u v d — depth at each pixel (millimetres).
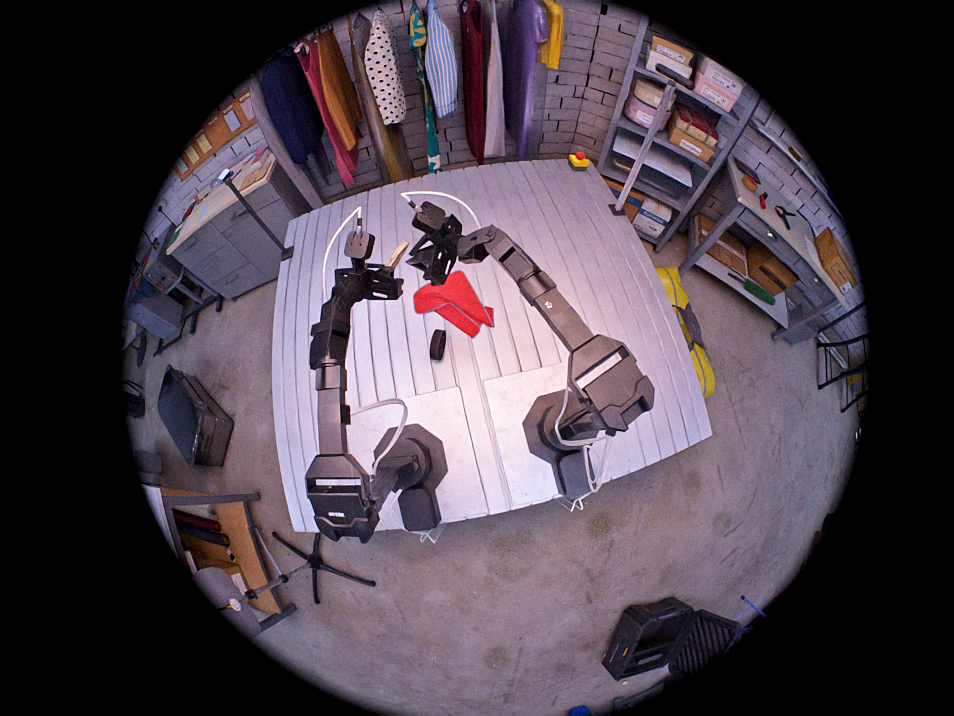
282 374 853
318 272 960
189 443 1065
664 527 1337
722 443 1469
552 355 879
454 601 1224
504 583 1265
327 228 1024
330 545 1286
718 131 1050
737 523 1300
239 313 1689
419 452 709
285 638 974
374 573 1254
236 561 999
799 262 997
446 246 522
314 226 1029
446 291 932
